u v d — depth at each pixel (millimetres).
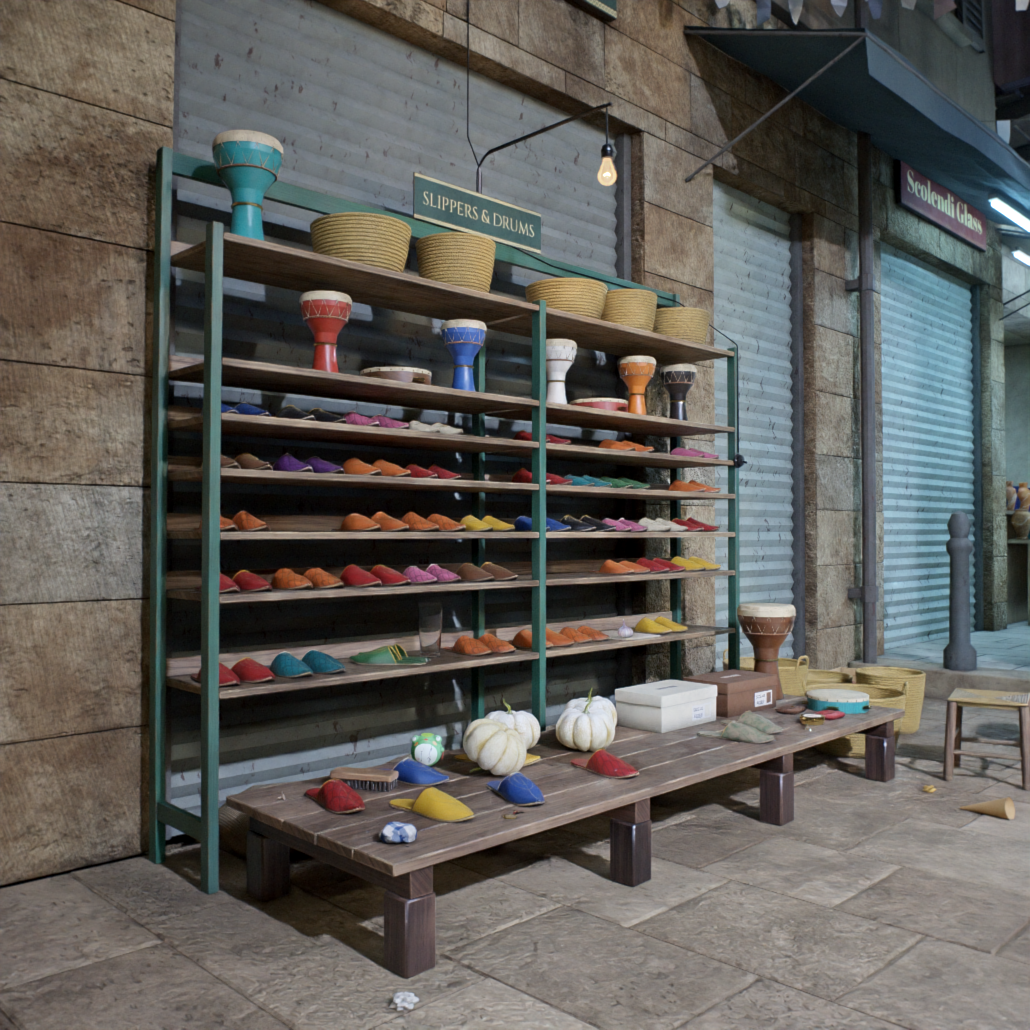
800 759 3829
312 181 3245
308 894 2389
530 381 3964
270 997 1852
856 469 5709
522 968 1984
